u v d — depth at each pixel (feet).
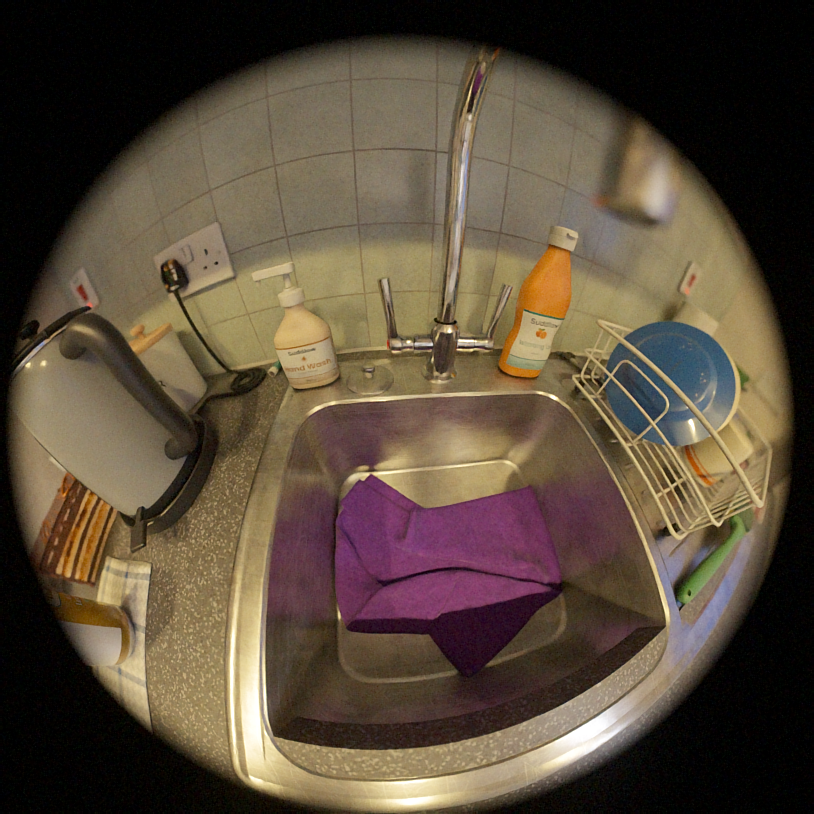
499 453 1.263
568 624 0.608
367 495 1.152
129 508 0.351
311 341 0.749
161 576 0.352
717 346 0.280
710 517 0.216
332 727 0.218
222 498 0.569
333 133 0.332
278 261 0.714
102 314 0.497
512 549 0.925
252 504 0.554
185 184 0.295
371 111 0.275
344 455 1.105
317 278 0.814
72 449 0.173
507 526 1.018
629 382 0.642
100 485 0.259
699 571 0.231
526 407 0.980
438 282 0.887
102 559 0.290
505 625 0.684
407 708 0.364
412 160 0.452
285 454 0.688
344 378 0.967
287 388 0.928
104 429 0.258
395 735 0.203
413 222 0.664
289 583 0.512
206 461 0.619
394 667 0.593
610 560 0.531
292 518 0.634
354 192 0.543
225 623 0.323
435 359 0.864
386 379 0.917
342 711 0.332
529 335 0.803
